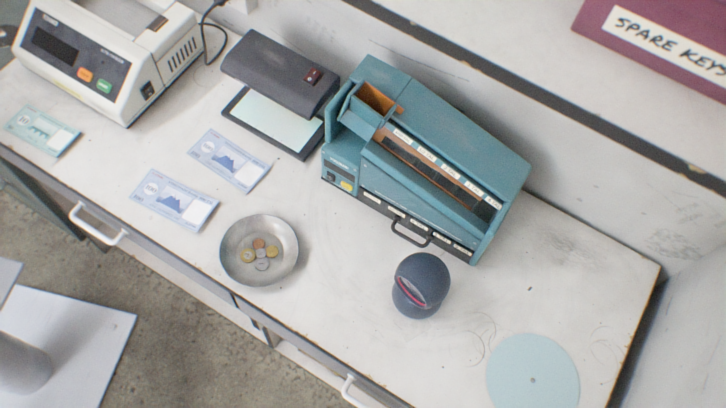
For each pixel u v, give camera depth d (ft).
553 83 1.597
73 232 5.738
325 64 3.957
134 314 5.743
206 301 5.427
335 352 3.240
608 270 3.582
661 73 1.633
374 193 3.442
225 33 4.124
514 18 1.692
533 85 1.596
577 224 3.706
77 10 3.647
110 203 3.529
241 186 3.634
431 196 3.177
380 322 3.333
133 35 3.706
